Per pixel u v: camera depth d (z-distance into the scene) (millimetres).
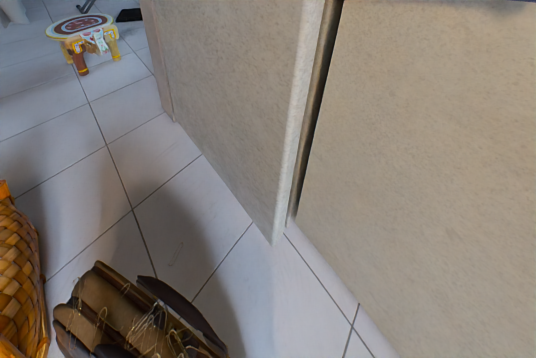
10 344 460
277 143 470
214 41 531
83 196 785
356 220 442
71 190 800
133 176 839
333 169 445
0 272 531
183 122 925
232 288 622
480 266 307
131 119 1047
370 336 581
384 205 383
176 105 923
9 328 486
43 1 2110
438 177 306
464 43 242
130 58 1437
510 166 250
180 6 608
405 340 446
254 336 567
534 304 280
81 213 747
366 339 577
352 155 400
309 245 699
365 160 383
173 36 712
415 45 275
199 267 651
